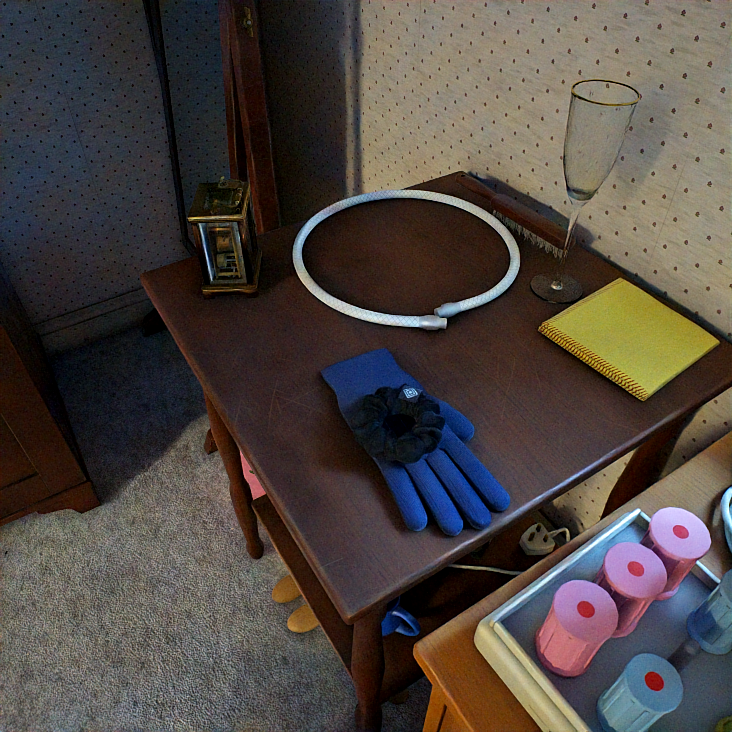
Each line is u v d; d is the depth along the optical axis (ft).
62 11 4.211
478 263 2.707
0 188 4.687
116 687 3.646
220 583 4.131
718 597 1.264
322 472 1.911
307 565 3.498
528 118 2.883
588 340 2.280
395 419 1.987
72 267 5.393
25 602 4.028
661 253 2.533
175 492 4.659
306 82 4.667
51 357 5.745
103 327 5.858
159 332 5.990
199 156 4.333
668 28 2.138
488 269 2.674
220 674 3.704
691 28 2.068
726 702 1.265
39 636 3.865
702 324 2.490
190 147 4.450
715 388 2.157
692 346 2.275
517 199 3.163
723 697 1.273
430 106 3.485
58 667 3.727
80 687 3.644
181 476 4.765
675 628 1.383
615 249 2.736
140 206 5.397
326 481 1.886
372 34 3.696
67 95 4.553
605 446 1.973
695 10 2.032
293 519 1.791
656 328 2.347
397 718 3.522
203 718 3.525
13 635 3.868
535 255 2.749
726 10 1.946
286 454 1.962
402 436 1.851
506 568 3.473
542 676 1.279
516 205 2.835
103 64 4.558
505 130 3.045
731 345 2.314
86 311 5.683
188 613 3.981
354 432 1.884
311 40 4.357
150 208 5.459
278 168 5.812
